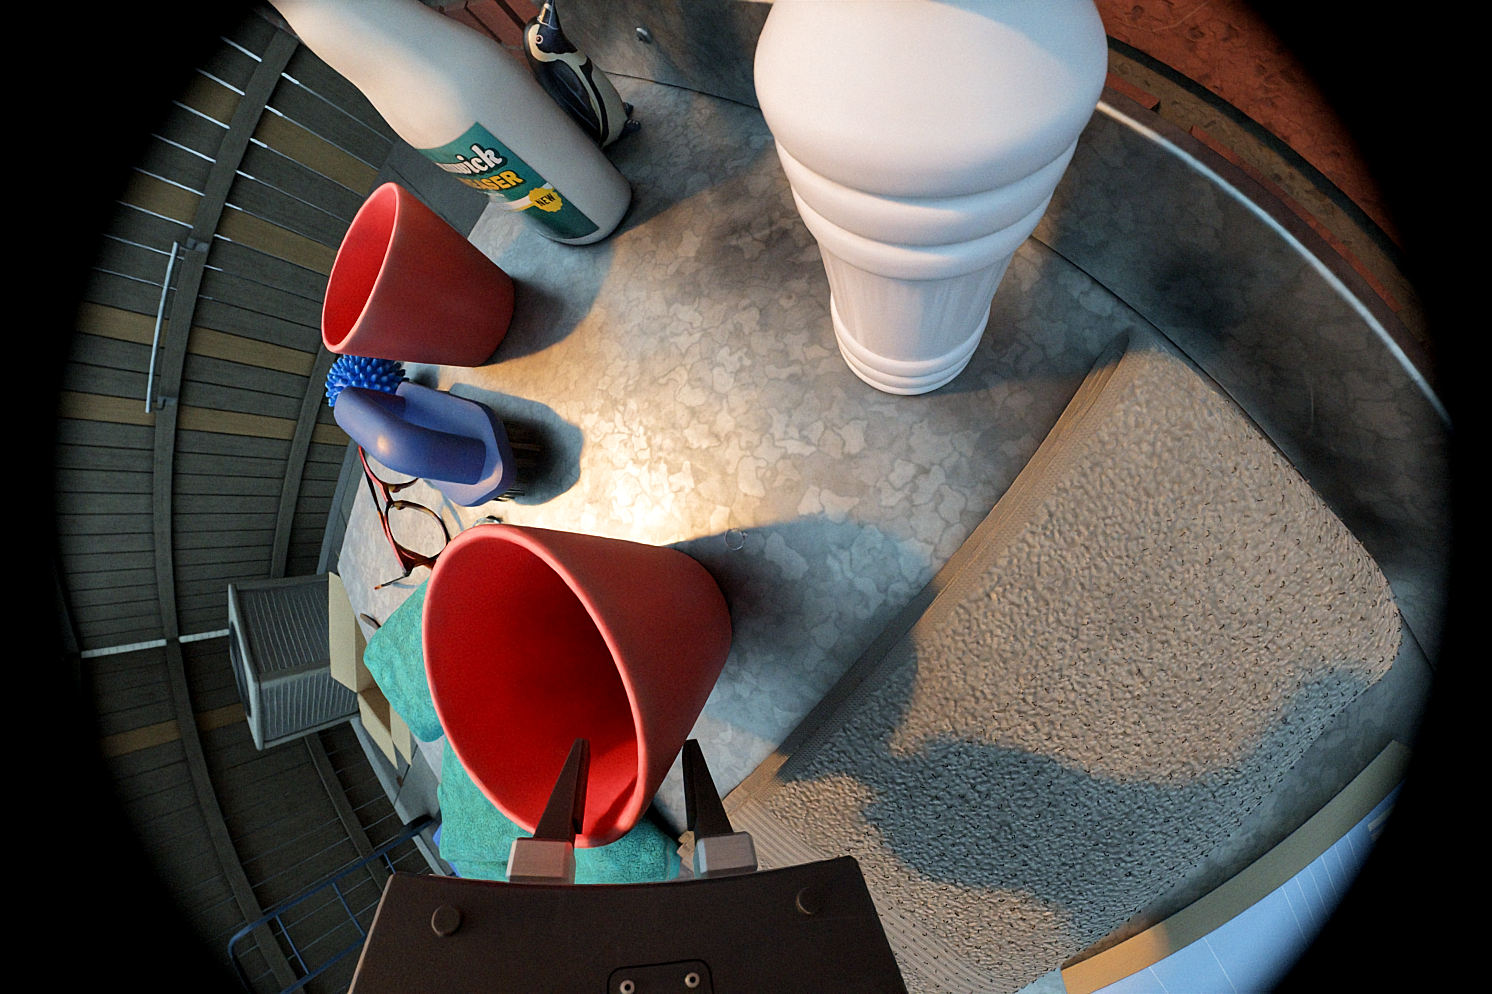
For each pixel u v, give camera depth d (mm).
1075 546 116
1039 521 120
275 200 949
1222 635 97
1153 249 94
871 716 139
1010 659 123
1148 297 111
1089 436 111
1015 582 123
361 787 1818
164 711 1129
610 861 172
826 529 168
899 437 158
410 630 211
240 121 658
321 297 1356
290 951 907
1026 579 121
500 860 187
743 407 181
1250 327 82
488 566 130
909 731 134
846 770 141
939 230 56
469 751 119
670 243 195
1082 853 110
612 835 91
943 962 124
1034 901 114
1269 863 86
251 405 1333
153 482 1035
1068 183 101
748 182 180
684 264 192
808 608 170
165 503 1108
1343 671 72
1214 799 91
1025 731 121
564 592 175
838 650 166
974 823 126
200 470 1234
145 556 1103
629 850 177
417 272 160
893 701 136
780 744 174
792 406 173
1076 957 119
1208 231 73
